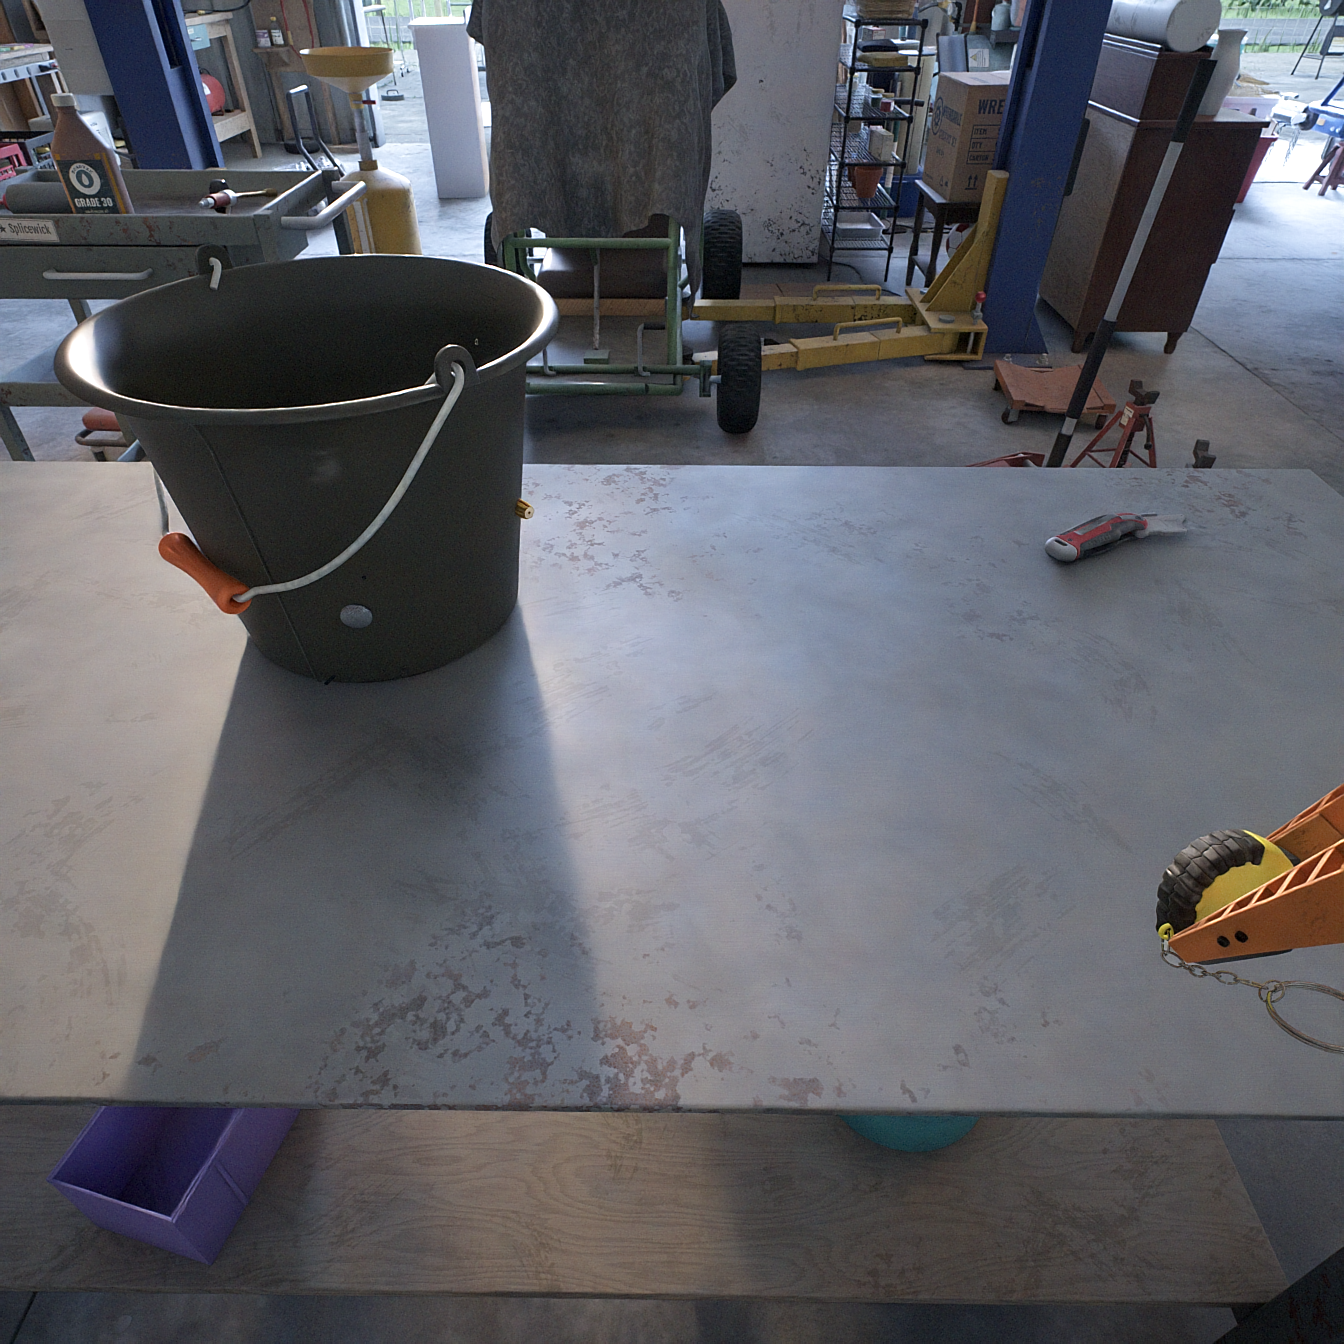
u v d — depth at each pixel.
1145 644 0.712
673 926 0.508
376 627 0.631
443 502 0.589
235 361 0.701
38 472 0.939
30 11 4.848
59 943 0.499
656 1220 0.951
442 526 0.600
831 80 3.926
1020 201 3.160
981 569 0.796
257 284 0.699
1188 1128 1.025
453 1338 1.050
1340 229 5.072
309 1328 1.057
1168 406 3.147
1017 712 0.649
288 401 0.741
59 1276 0.910
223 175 2.093
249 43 6.735
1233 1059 0.448
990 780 0.597
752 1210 0.958
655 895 0.525
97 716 0.645
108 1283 0.906
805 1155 1.002
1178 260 3.309
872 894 0.525
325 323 0.729
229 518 0.565
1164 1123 1.029
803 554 0.815
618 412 3.102
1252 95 5.872
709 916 0.513
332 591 0.601
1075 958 0.492
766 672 0.684
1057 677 0.680
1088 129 3.072
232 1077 0.441
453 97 5.331
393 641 0.644
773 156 4.116
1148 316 3.439
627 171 2.751
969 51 6.048
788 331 3.744
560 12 2.728
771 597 0.762
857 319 3.669
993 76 3.616
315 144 6.800
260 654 0.701
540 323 0.601
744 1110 0.431
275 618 0.629
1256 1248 0.931
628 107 2.733
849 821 0.569
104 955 0.493
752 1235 0.940
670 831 0.562
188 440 0.524
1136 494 0.904
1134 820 0.570
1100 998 0.474
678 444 2.906
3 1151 1.004
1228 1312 1.070
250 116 6.549
